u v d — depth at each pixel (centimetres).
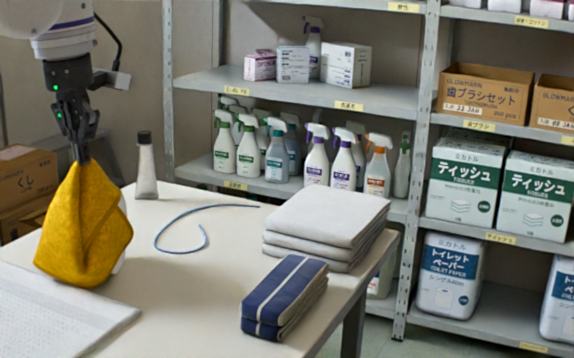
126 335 85.4
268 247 110.7
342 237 104.5
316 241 106.8
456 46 226.7
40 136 303.4
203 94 279.2
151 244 113.5
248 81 232.9
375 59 242.4
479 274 212.1
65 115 93.3
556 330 202.9
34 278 97.1
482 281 227.5
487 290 241.1
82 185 96.0
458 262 210.7
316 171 227.0
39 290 93.7
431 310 220.9
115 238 97.2
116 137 307.6
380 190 219.4
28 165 242.6
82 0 85.2
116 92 299.3
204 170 245.7
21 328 83.6
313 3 202.2
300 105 261.5
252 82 231.3
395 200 224.0
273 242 109.7
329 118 257.9
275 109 266.8
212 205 131.7
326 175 227.7
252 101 270.1
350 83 227.3
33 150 257.1
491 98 190.2
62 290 94.3
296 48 228.9
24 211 241.3
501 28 219.2
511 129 188.3
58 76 87.7
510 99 187.8
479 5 185.0
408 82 239.9
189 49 275.2
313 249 106.6
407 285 218.8
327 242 105.6
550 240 194.7
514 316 222.6
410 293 261.6
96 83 94.1
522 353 220.3
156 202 132.7
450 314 218.0
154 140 298.2
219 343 85.2
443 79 194.8
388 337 229.8
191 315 91.6
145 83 290.5
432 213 208.6
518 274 244.3
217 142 241.5
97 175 96.9
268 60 234.7
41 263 95.7
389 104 206.1
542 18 174.5
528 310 226.8
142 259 107.6
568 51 211.6
